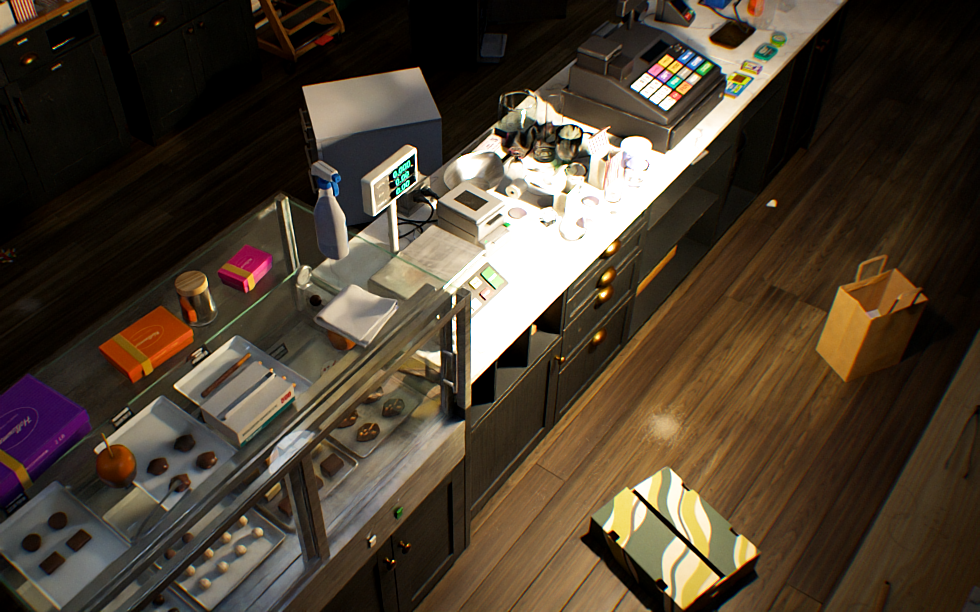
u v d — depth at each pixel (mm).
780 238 4256
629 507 3198
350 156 4200
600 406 3670
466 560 3251
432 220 3103
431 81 5365
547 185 3203
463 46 5249
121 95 5008
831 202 4402
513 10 5526
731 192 4323
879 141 4696
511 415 3125
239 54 5265
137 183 4890
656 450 3510
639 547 3110
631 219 3070
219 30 5078
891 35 5372
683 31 3826
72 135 4712
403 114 4188
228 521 1948
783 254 4184
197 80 5100
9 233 4677
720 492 3365
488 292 2783
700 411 3620
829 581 3095
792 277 4081
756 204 4429
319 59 5617
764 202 4435
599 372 3637
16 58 4287
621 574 3174
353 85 4381
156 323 2281
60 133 4653
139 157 5050
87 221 4700
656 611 3073
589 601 3115
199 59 5047
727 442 3512
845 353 3614
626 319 3606
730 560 3062
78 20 4603
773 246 4224
